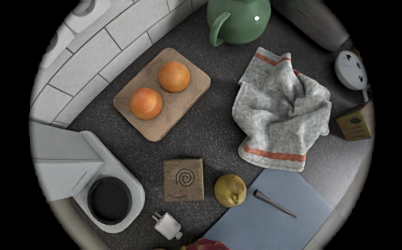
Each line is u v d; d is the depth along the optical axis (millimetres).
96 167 290
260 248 286
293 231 291
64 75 254
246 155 312
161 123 327
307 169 319
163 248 292
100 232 297
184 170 249
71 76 268
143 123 328
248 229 295
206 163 325
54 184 204
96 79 324
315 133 285
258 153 318
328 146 328
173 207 309
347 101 349
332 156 323
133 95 306
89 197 281
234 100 352
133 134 339
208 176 320
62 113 307
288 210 294
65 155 218
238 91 356
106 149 317
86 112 351
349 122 303
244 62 371
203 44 382
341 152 325
